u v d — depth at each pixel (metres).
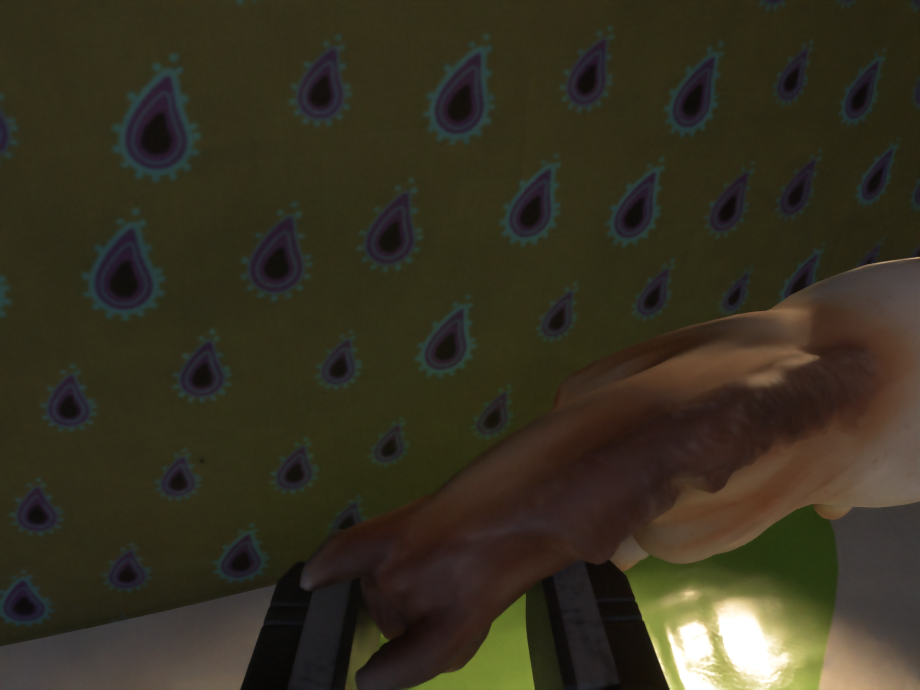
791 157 0.476
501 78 0.366
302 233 0.373
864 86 0.465
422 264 0.413
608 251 0.461
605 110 0.400
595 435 0.079
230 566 0.492
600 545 0.073
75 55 0.282
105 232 0.331
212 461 0.434
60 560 0.431
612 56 0.382
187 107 0.314
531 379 0.500
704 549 0.123
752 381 0.088
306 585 0.070
